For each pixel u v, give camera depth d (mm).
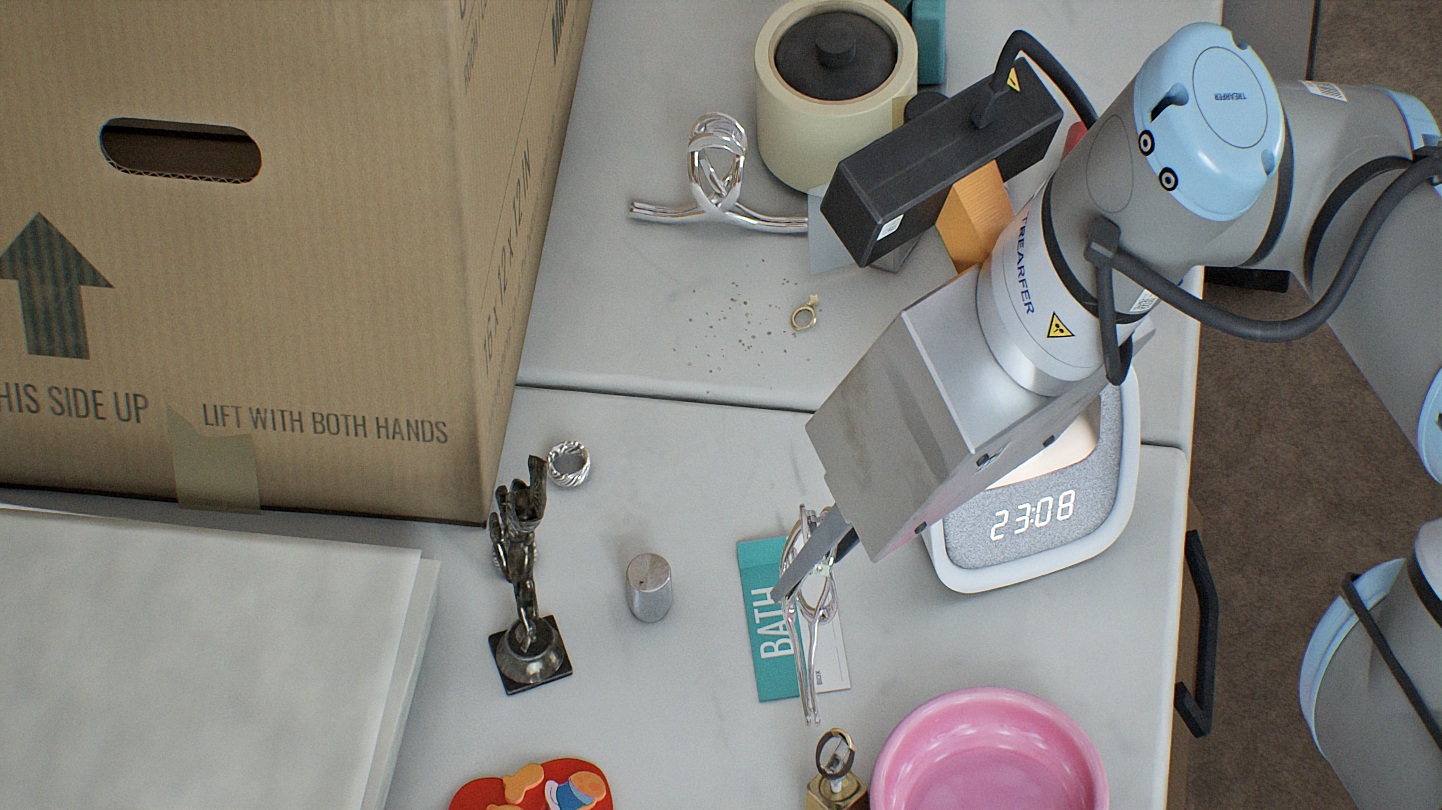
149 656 2152
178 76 2107
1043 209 1705
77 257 2181
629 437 2288
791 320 2342
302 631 2160
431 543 2241
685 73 2490
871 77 2391
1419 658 1871
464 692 2169
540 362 2330
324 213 2140
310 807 2081
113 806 2086
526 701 2163
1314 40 3650
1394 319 1636
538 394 2313
